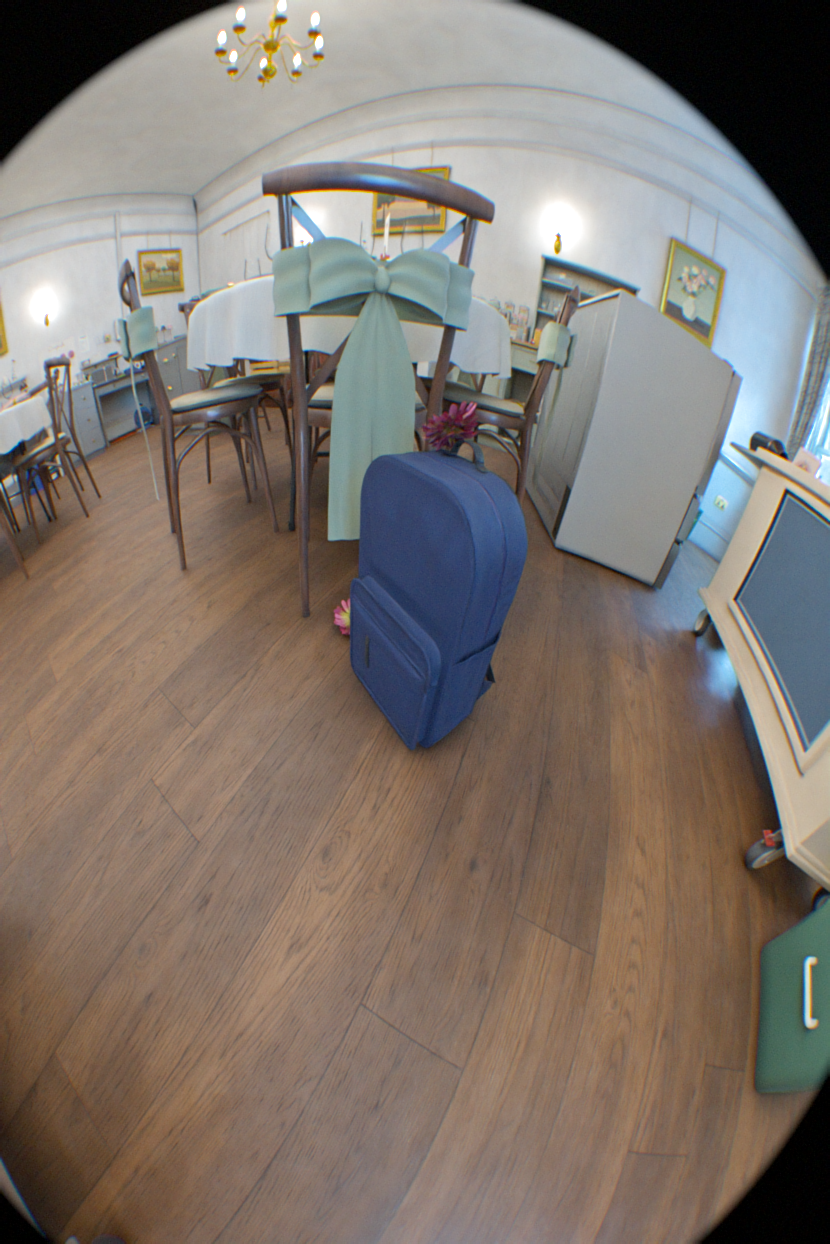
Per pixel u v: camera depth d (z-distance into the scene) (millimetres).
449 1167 236
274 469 1793
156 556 1124
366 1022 371
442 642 500
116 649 792
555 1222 144
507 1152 240
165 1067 282
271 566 1075
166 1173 176
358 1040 355
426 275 406
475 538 380
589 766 653
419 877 510
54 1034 240
